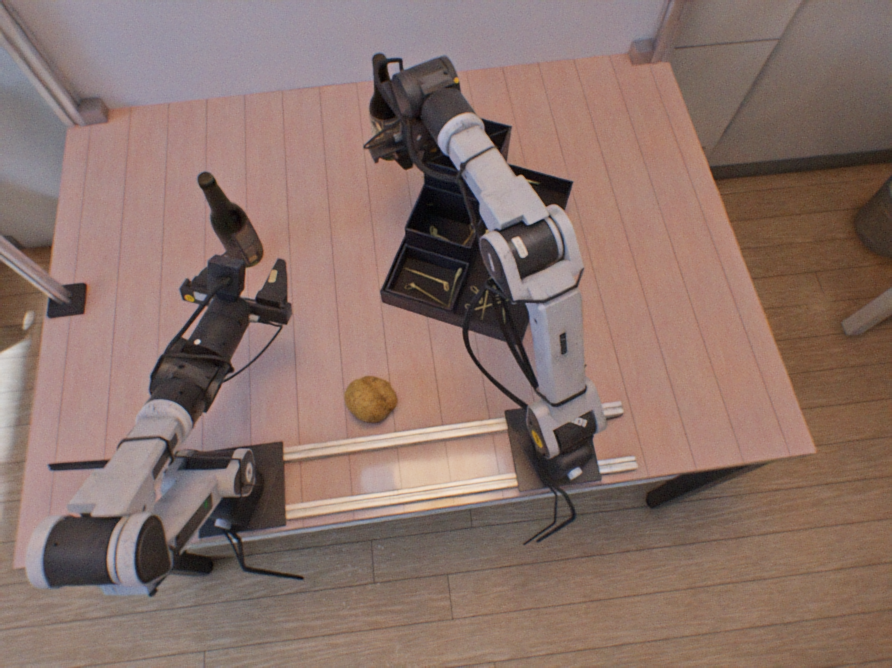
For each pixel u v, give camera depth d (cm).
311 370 105.7
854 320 182.1
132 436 64.5
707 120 173.8
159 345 107.6
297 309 110.2
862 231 196.6
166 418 67.4
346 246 115.3
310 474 98.8
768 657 152.5
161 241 115.8
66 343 107.7
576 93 129.7
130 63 119.1
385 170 122.1
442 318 107.8
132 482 57.8
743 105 176.5
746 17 142.5
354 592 158.5
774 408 102.8
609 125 126.4
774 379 104.8
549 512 166.2
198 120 127.1
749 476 169.8
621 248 115.0
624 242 115.5
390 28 120.1
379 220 117.5
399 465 99.3
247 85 127.8
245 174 121.8
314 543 163.2
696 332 108.3
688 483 138.2
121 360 106.5
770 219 202.5
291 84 129.2
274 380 105.0
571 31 126.8
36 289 193.0
